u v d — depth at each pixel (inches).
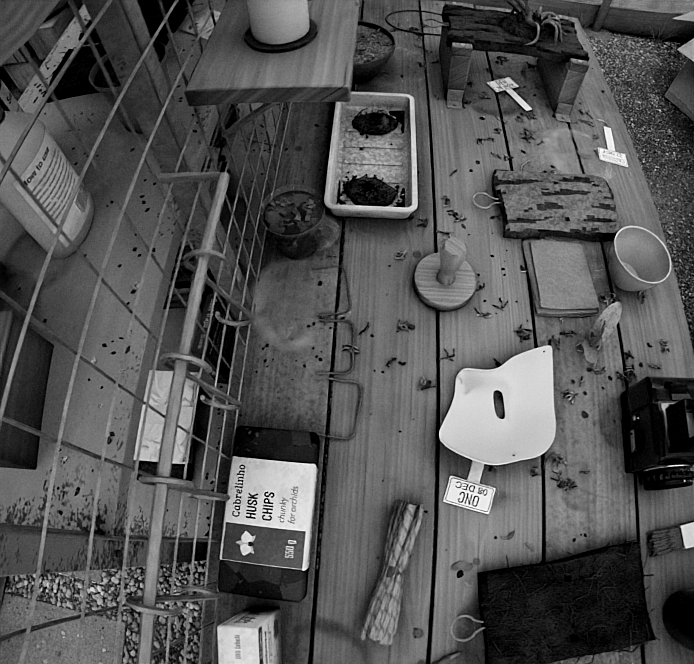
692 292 63.80
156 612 8.25
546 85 33.66
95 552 14.27
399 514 21.15
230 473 21.46
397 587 19.98
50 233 18.72
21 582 49.84
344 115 32.44
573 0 87.76
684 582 19.71
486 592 19.72
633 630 18.36
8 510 15.93
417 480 22.75
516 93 33.74
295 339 25.86
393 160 30.57
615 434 23.14
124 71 11.31
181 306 38.07
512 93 33.42
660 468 19.87
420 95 33.55
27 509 15.97
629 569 19.55
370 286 27.03
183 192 16.40
